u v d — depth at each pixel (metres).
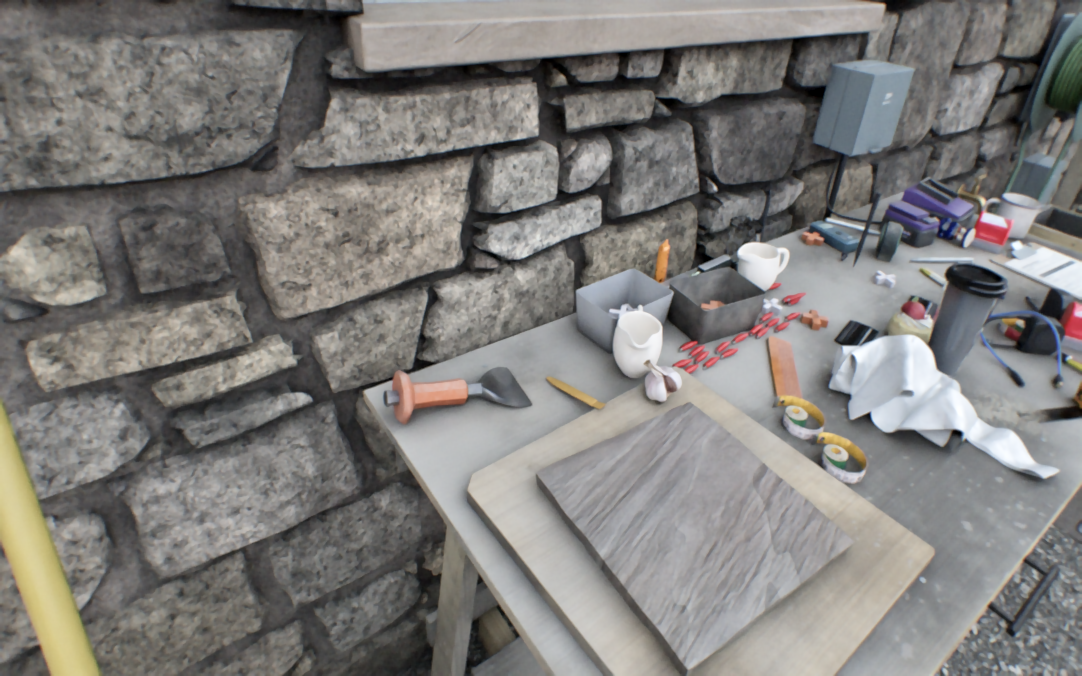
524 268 1.198
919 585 0.746
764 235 1.675
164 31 0.718
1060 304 1.242
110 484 0.892
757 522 0.754
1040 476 0.890
